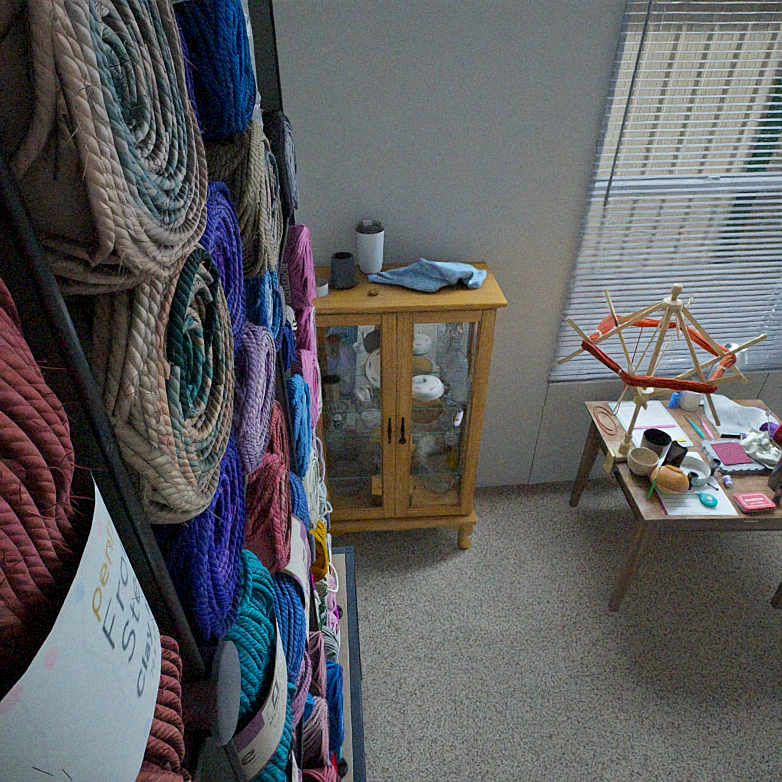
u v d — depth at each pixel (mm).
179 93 161
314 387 698
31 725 86
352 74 1456
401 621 1906
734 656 1804
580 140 1611
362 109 1507
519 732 1613
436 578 2044
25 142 94
